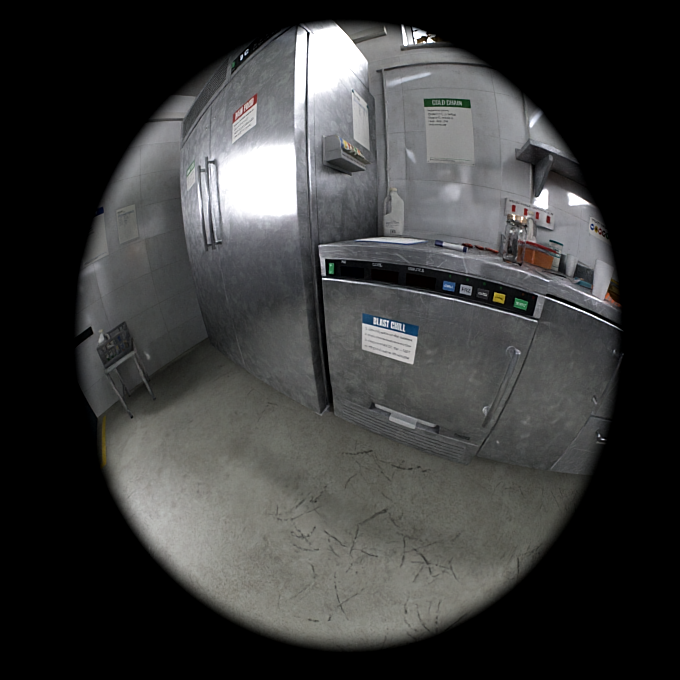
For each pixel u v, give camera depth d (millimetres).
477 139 662
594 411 285
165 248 1287
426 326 564
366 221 1026
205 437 931
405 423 755
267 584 385
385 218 918
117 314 934
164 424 937
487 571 340
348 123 657
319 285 765
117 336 777
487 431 573
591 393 314
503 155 623
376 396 785
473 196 834
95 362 728
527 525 416
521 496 544
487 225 859
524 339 409
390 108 800
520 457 567
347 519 647
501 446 607
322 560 499
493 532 468
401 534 573
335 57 417
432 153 835
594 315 268
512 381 467
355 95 627
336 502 712
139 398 1079
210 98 496
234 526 560
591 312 285
